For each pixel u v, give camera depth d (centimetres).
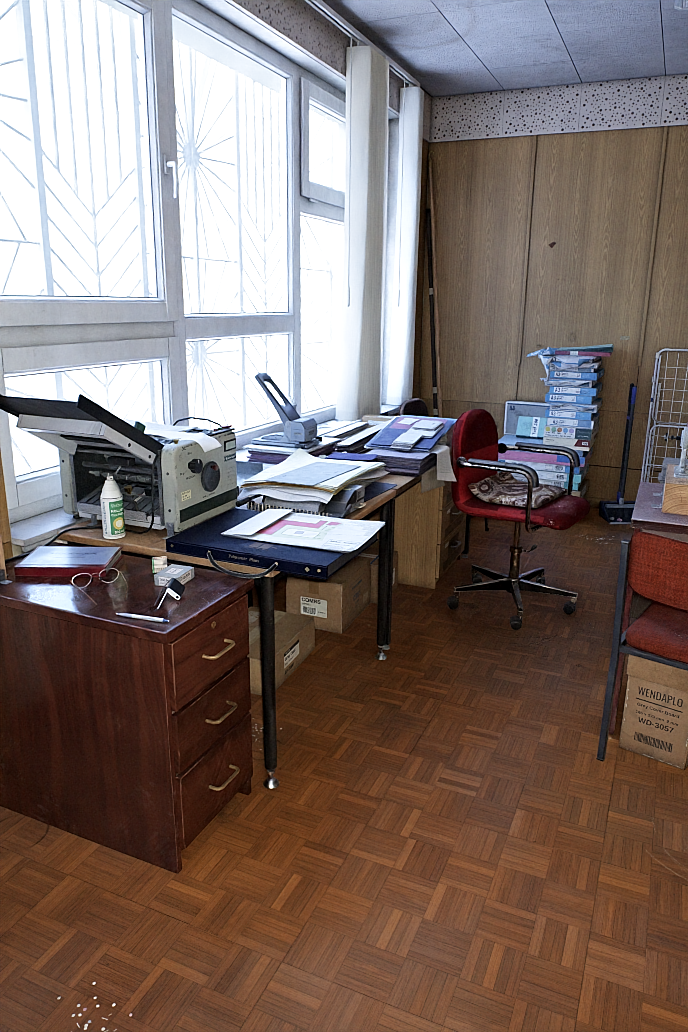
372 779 227.9
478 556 430.7
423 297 552.1
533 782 227.2
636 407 509.8
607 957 165.6
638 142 469.3
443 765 235.2
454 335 548.8
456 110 507.7
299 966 162.7
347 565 346.0
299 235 390.1
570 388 481.9
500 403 547.6
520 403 534.6
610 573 405.8
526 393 537.9
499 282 526.2
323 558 198.0
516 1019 150.9
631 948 168.0
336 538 213.6
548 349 477.0
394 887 185.5
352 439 350.9
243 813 211.9
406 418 360.8
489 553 436.1
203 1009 152.3
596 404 481.6
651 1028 149.0
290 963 163.5
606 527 489.9
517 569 356.1
